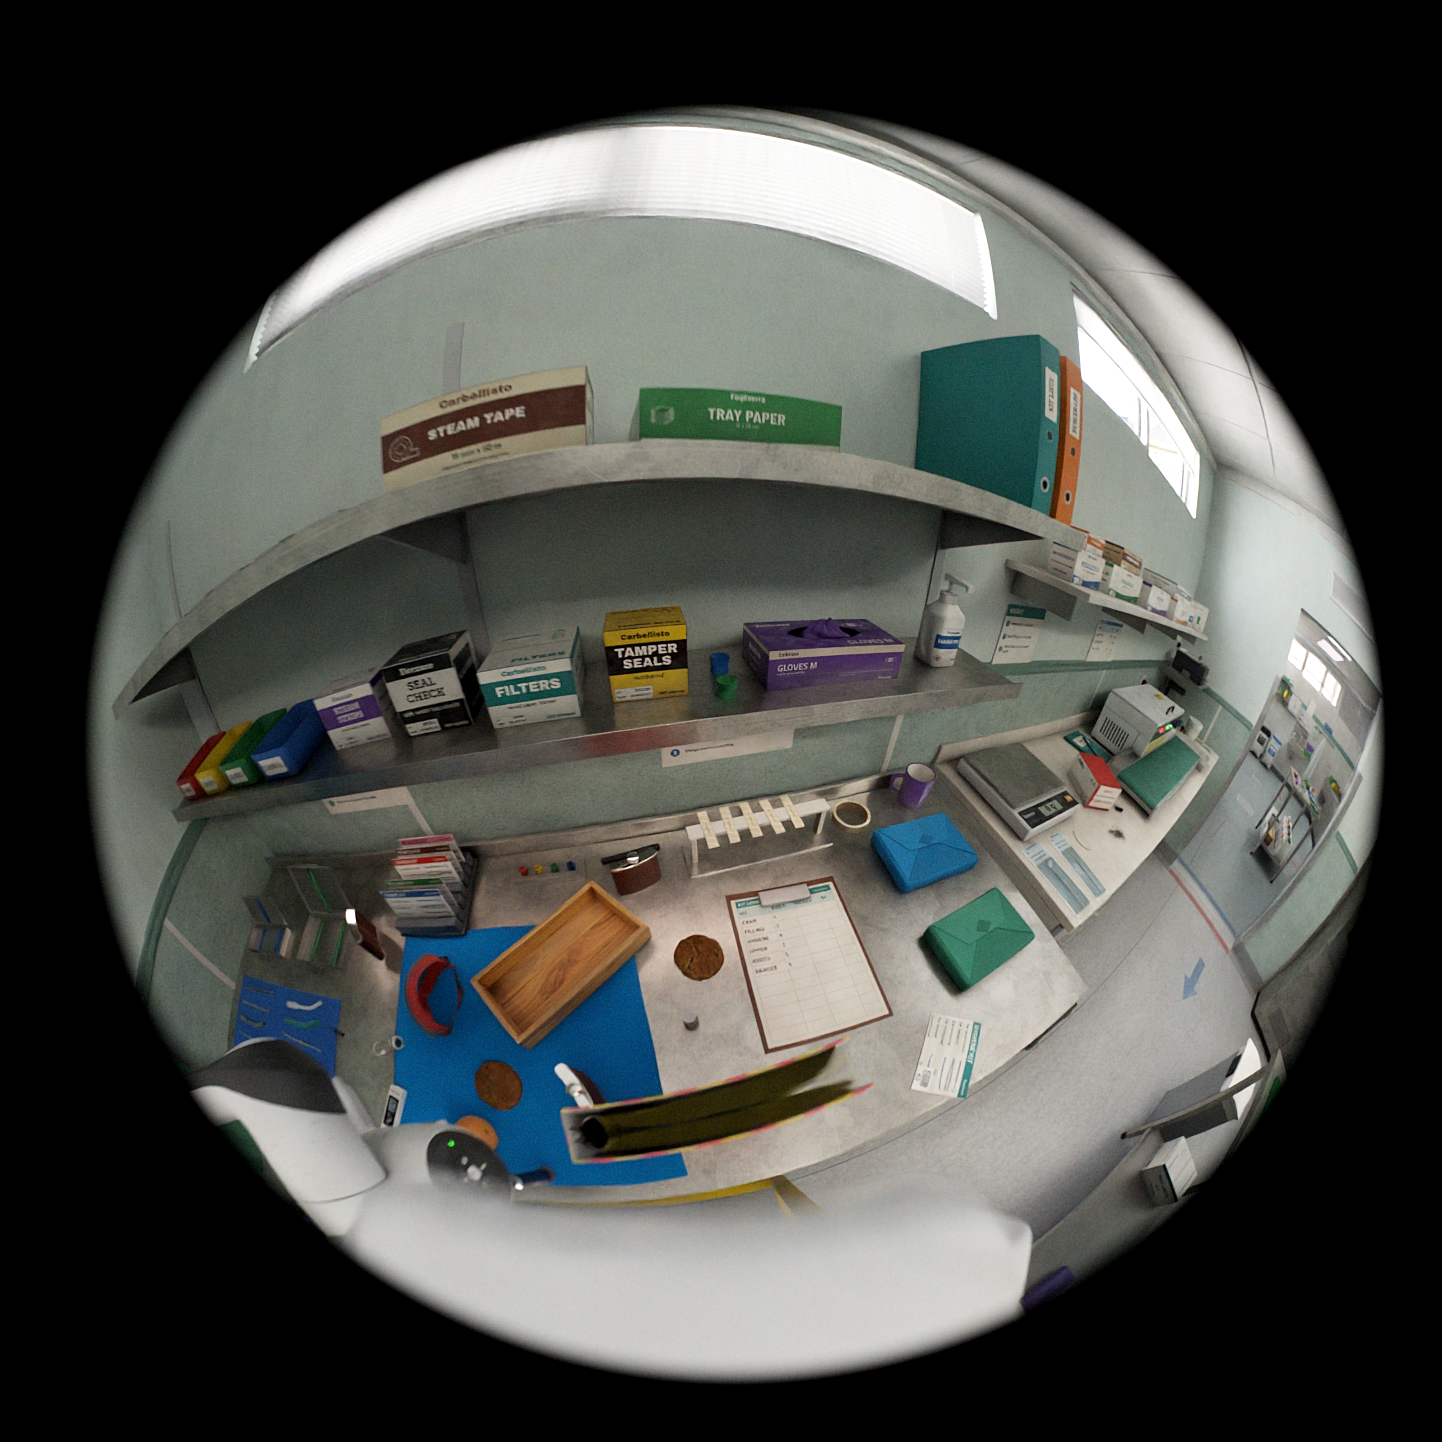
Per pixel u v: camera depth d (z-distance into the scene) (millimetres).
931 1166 682
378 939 530
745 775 942
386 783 405
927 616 668
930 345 426
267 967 356
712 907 719
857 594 737
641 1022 525
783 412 289
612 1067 455
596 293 289
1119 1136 429
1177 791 975
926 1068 441
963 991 542
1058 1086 793
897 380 476
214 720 363
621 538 564
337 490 326
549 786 804
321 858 623
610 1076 442
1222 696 1138
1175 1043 643
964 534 634
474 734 480
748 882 769
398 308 159
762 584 677
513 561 529
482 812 790
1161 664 1414
